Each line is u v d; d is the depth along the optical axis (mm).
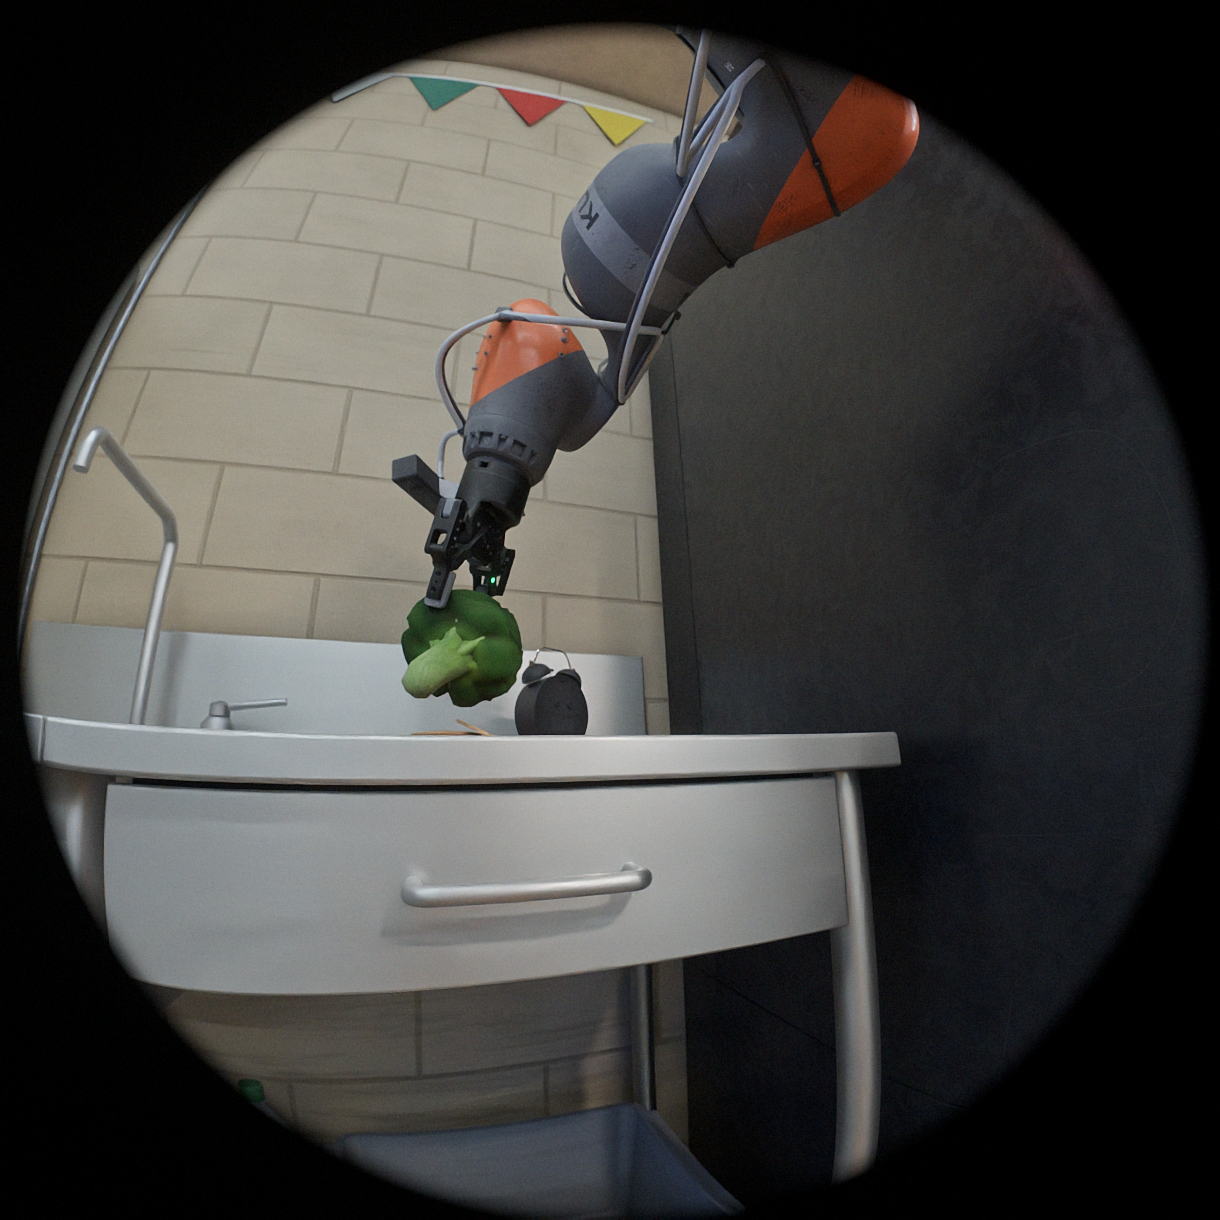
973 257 432
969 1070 372
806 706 646
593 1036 816
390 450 989
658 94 1634
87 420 802
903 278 518
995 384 420
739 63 302
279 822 286
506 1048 770
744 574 801
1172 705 280
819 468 649
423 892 269
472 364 1105
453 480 1015
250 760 280
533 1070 771
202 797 275
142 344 873
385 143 1223
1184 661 273
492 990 790
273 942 267
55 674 675
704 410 964
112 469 802
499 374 536
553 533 1055
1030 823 372
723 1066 738
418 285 1120
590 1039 813
